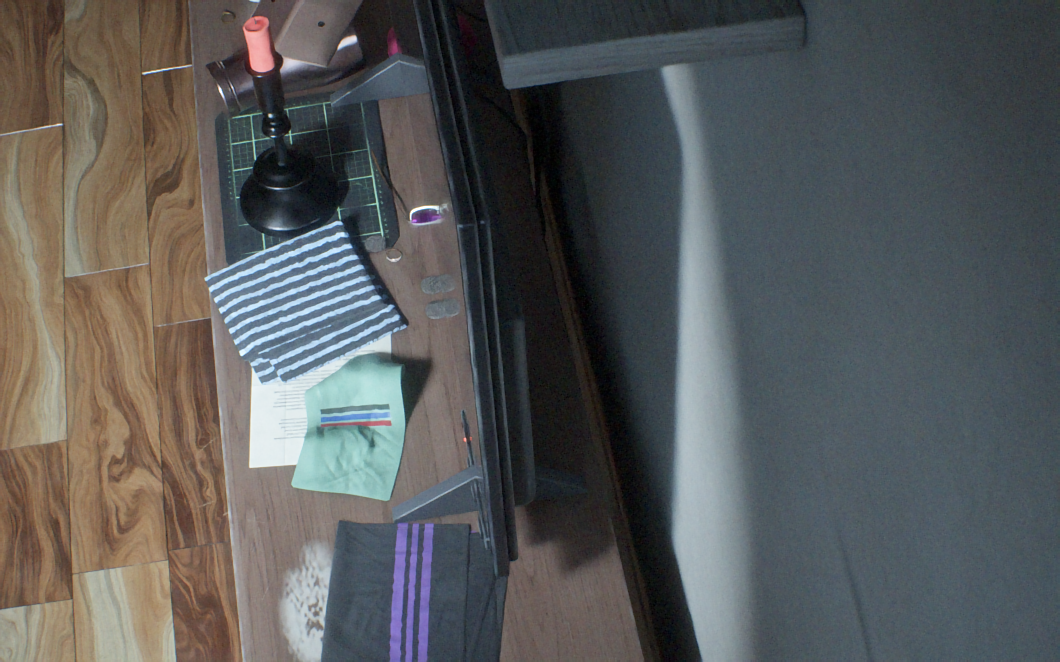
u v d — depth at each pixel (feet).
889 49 3.250
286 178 7.844
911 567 3.662
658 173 6.088
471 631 6.720
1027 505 2.885
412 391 7.416
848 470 4.087
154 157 10.977
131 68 11.474
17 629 9.021
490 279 5.442
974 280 2.989
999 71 2.698
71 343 10.132
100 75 11.454
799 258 4.247
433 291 7.713
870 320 3.699
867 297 3.695
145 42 11.617
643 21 3.810
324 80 8.351
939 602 3.488
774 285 4.568
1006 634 3.085
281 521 7.067
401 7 6.869
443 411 7.348
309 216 7.922
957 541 3.311
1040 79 2.533
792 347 4.474
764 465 5.063
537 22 3.824
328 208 7.960
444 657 6.642
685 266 5.854
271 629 6.777
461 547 6.943
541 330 7.571
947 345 3.198
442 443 7.253
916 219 3.265
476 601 6.796
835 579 4.380
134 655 8.905
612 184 7.260
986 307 2.948
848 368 3.946
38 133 11.169
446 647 6.678
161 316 10.216
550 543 6.947
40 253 10.557
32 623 9.039
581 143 8.044
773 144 4.320
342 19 8.232
